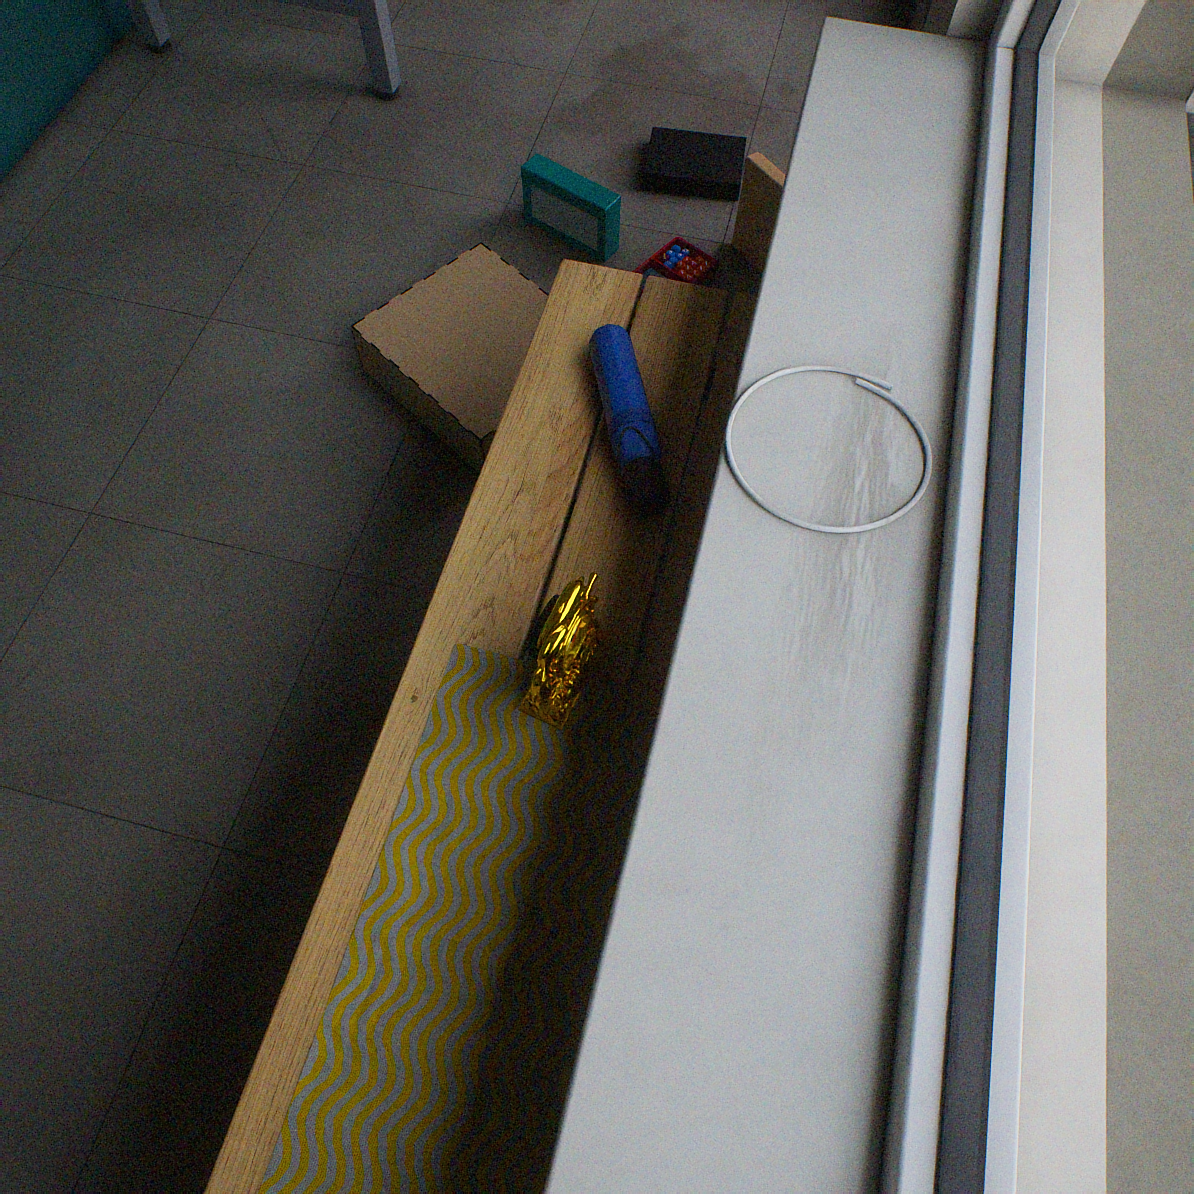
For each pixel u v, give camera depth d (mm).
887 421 825
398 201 1864
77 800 1286
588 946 783
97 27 2029
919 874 621
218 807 1284
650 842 647
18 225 1819
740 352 1097
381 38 1885
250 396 1625
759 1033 591
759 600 738
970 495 752
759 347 863
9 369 1647
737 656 715
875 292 899
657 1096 574
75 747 1322
